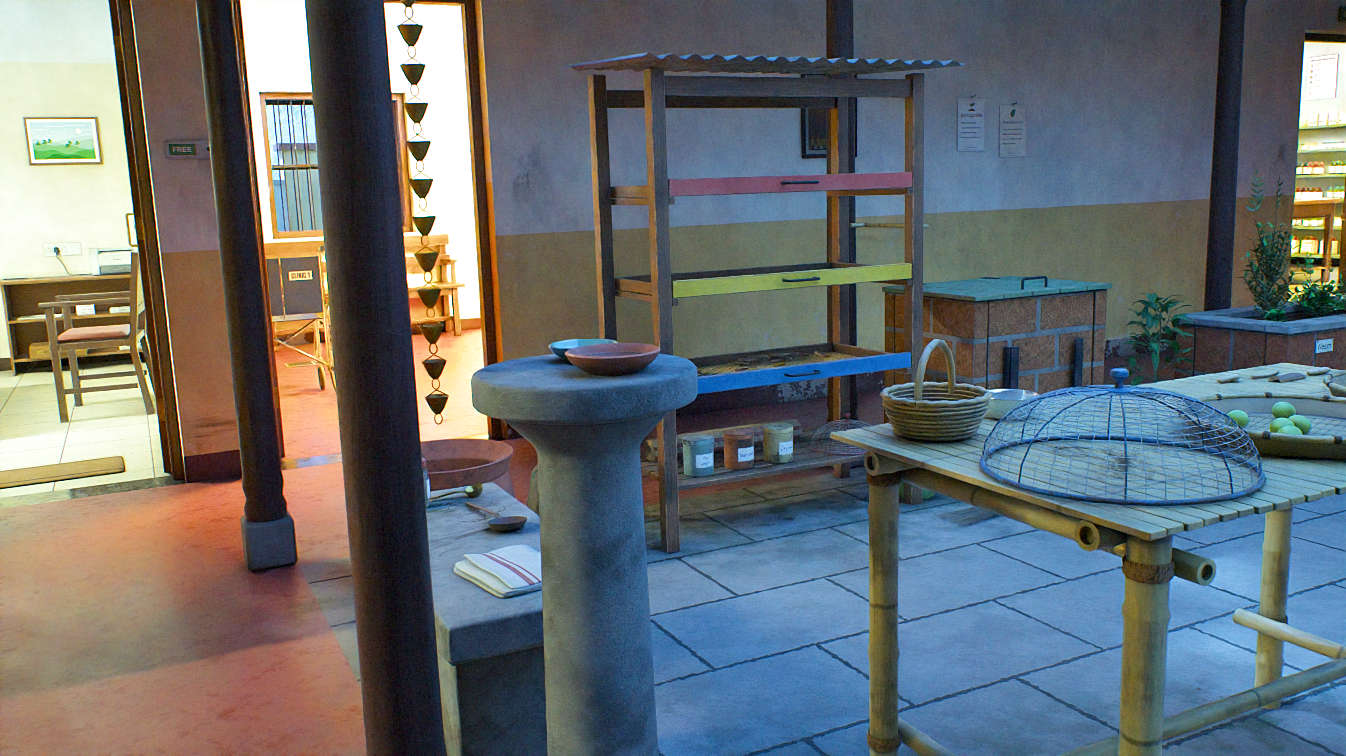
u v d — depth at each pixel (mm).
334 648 2913
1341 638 2752
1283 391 2069
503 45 5064
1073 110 6675
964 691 2539
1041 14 6458
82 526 4129
